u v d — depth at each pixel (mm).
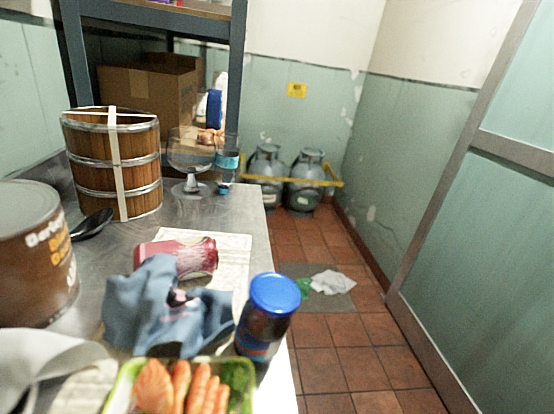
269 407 305
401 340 1447
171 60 1178
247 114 2253
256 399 310
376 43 2075
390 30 1894
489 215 1050
